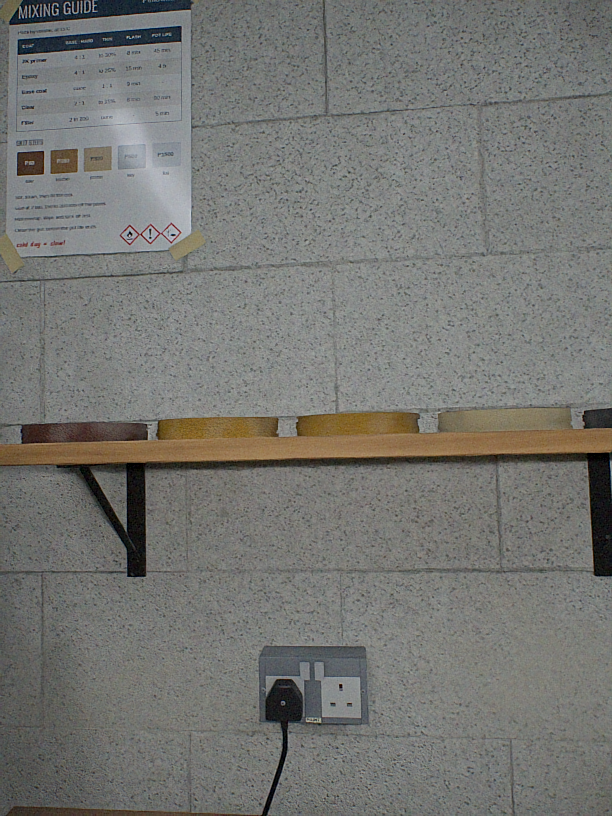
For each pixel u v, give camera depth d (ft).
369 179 2.558
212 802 2.465
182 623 2.526
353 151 2.573
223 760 2.471
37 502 2.624
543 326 2.445
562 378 2.424
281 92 2.619
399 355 2.499
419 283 2.509
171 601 2.536
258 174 2.611
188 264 2.619
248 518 2.524
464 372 2.466
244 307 2.584
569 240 2.455
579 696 2.343
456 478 2.446
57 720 2.556
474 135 2.523
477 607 2.404
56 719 2.557
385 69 2.578
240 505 2.531
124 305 2.640
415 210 2.530
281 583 2.492
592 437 1.703
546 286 2.454
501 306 2.468
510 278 2.471
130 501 2.557
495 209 2.495
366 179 2.560
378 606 2.445
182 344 2.602
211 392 2.576
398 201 2.540
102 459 1.850
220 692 2.491
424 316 2.498
